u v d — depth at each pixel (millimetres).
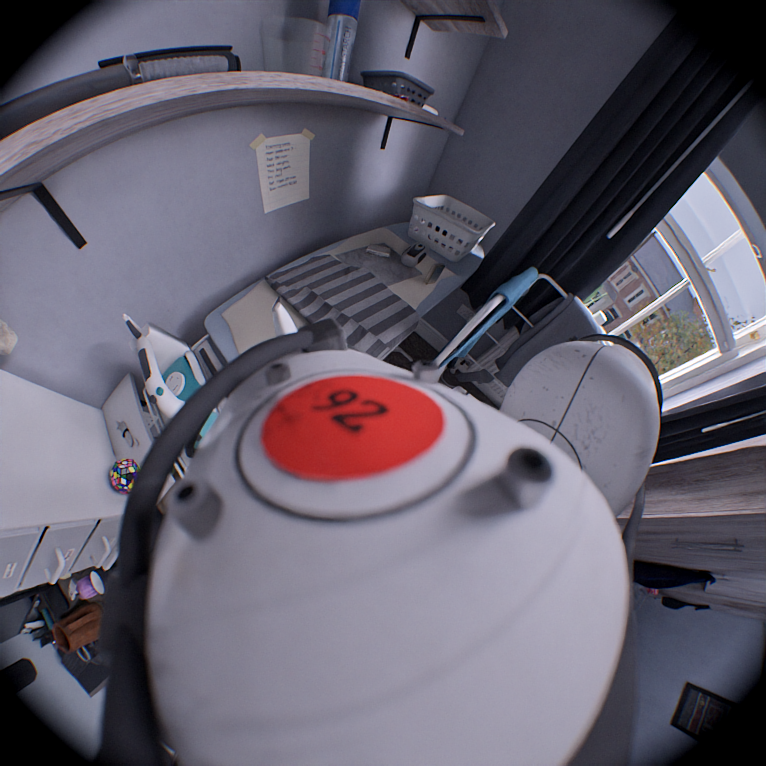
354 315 436
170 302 324
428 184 699
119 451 220
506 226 652
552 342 614
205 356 345
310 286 445
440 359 502
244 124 131
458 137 426
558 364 51
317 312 418
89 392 181
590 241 340
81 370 146
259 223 386
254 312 393
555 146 240
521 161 375
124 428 239
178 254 263
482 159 464
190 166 134
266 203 349
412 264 528
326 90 85
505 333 1071
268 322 391
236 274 456
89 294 112
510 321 813
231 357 347
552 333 593
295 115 171
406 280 519
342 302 443
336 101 142
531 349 694
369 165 438
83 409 154
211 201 235
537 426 53
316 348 50
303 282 447
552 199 341
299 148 262
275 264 550
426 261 579
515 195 513
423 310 489
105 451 182
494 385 1281
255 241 423
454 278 575
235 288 490
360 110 226
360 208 604
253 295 408
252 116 124
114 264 136
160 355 245
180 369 274
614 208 210
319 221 535
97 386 202
